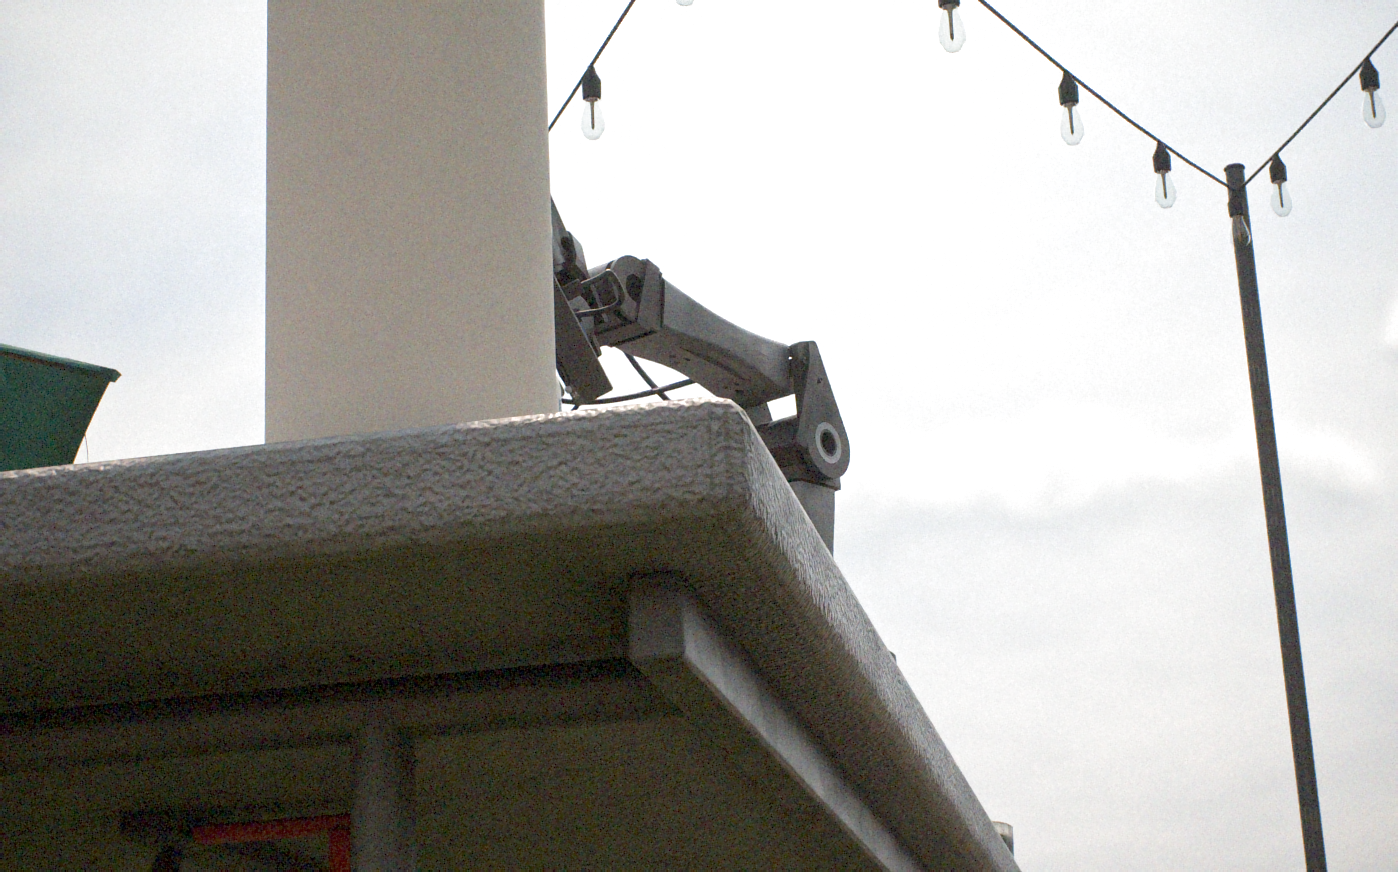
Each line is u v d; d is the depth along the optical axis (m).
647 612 0.906
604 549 0.880
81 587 0.897
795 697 1.118
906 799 1.371
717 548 0.886
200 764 1.197
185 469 0.891
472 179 1.028
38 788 1.234
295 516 0.877
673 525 0.860
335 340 1.003
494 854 1.481
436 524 0.868
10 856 1.412
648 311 2.159
